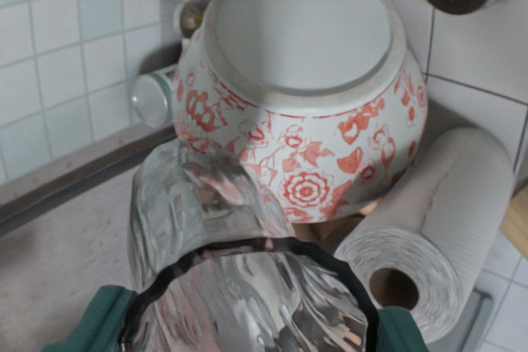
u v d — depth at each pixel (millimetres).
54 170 592
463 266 291
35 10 484
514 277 1305
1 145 511
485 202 351
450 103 460
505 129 428
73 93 576
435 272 293
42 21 498
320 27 340
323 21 341
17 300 596
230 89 328
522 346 1364
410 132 374
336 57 329
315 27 340
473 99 440
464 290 288
